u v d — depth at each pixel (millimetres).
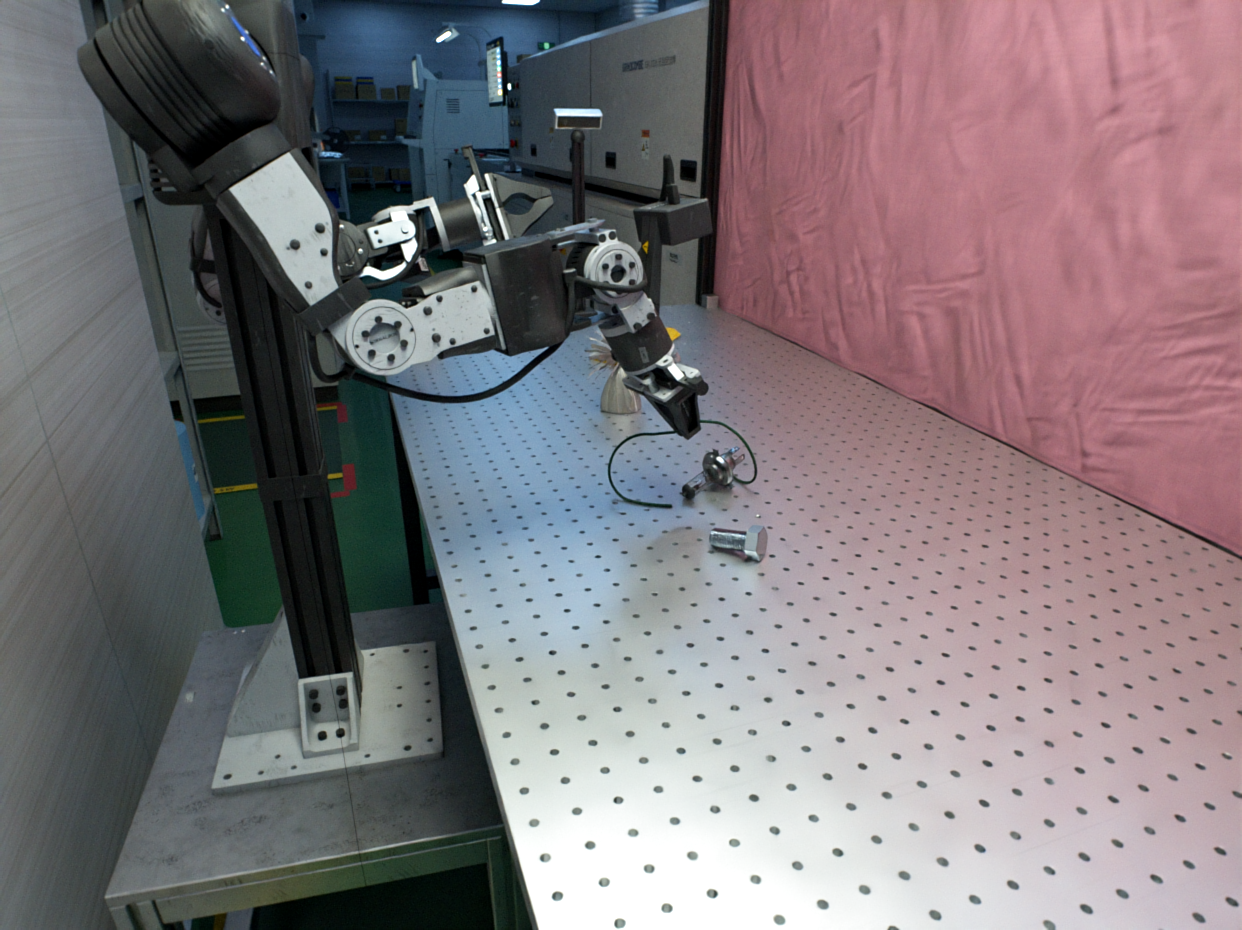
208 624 1742
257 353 744
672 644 604
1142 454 822
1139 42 759
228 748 894
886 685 562
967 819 452
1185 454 778
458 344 632
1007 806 461
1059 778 481
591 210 2718
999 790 472
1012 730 520
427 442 977
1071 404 894
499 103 3873
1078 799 466
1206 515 767
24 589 848
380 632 1121
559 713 532
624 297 705
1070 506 833
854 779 480
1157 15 737
